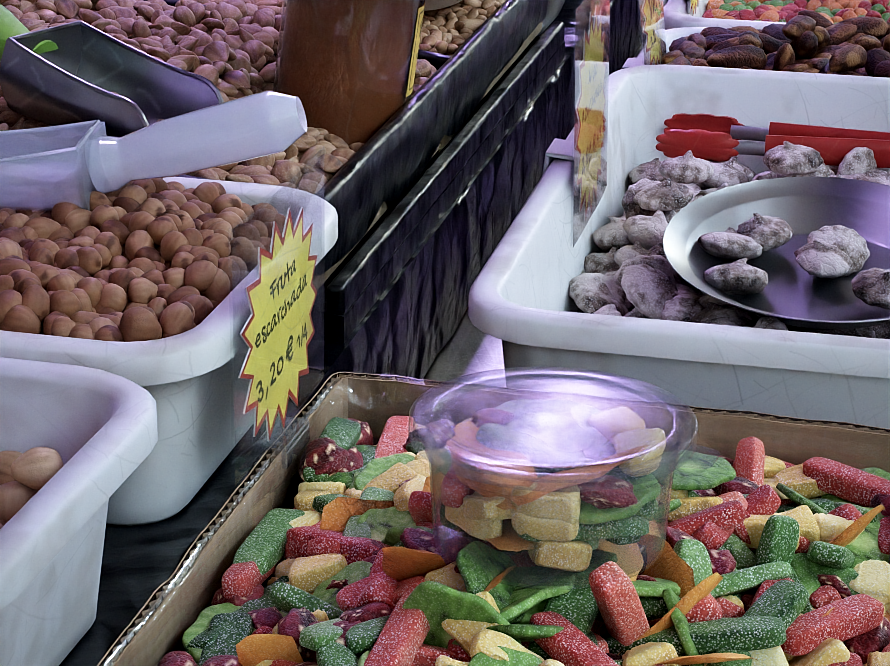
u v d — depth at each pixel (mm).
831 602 820
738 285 1145
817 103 1425
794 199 1233
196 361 851
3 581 672
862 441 951
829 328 1123
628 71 1435
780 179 1241
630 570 781
